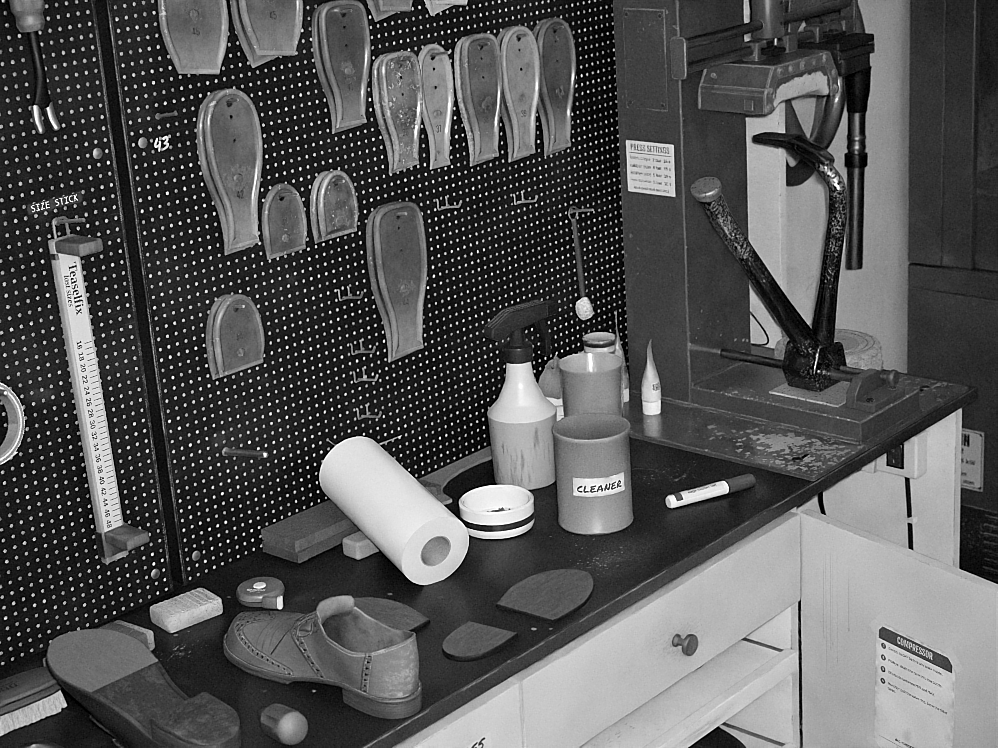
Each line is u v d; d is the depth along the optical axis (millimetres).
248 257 2154
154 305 2061
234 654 1951
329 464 2233
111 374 2032
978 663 2142
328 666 1868
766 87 2385
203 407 2143
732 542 2224
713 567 2208
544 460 2379
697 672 2377
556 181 2559
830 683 2378
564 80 2503
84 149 1954
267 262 2178
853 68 2552
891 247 3366
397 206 2295
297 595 2123
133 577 2105
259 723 1838
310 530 2223
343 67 2189
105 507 2029
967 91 3179
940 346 3362
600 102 2603
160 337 2075
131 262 2050
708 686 2339
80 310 1968
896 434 2496
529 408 2359
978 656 2140
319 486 2307
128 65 1979
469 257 2448
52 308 1958
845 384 2575
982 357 3308
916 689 2240
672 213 2553
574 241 2602
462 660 1936
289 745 1792
